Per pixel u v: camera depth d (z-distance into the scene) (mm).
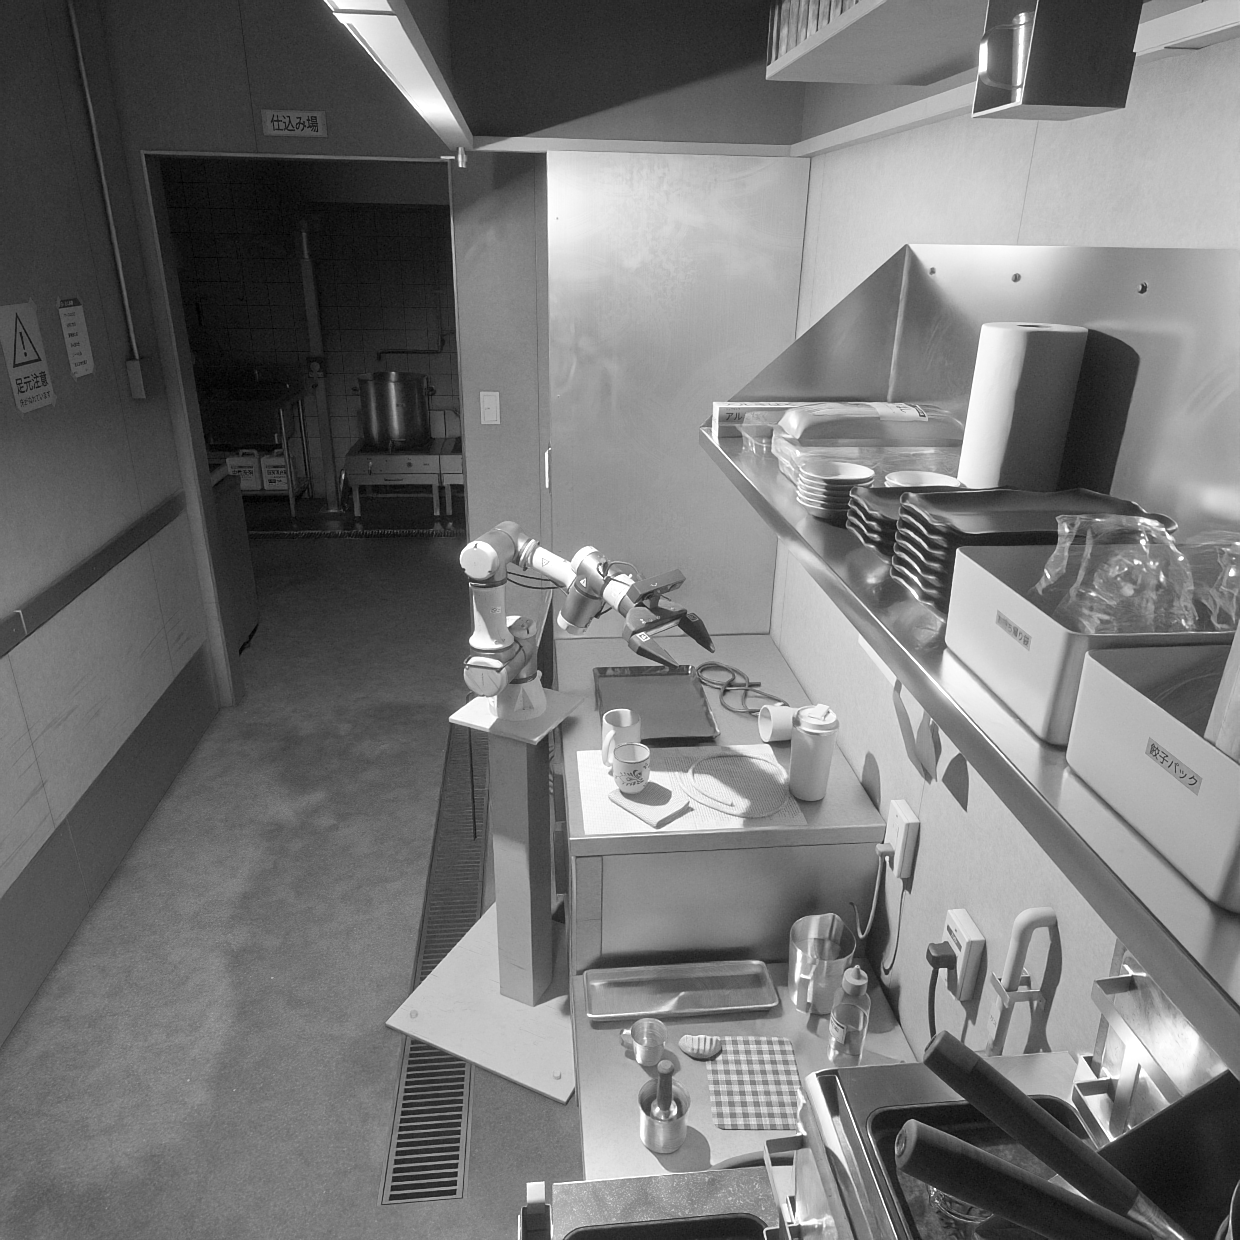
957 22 1055
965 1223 972
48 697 2426
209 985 2367
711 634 2530
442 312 6340
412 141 3035
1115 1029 925
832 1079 1109
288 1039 2213
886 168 1656
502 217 3152
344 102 2973
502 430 3436
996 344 1051
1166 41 882
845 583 911
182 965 2430
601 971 1755
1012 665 656
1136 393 987
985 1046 1360
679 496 2366
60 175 2550
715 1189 1138
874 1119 1052
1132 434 995
